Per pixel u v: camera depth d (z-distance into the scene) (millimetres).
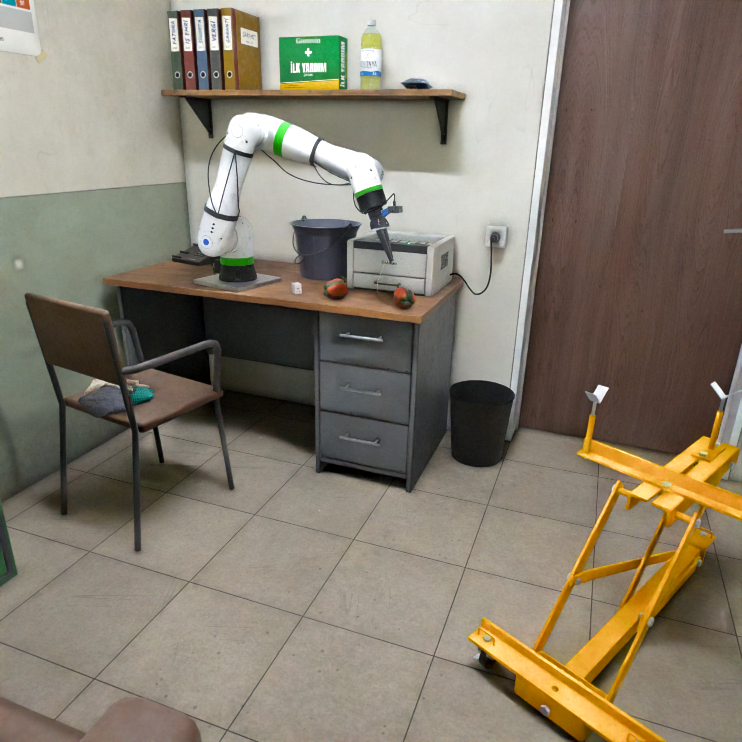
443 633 1749
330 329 2321
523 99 2384
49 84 2239
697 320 2573
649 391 2740
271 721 1473
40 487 2416
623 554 2106
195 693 1542
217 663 1631
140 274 2642
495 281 2660
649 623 1465
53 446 2504
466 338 2794
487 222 2588
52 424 2483
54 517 2231
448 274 2590
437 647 1700
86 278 2537
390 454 2413
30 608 1803
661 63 2320
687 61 2289
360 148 2674
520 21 2300
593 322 2725
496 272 2645
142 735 803
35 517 2228
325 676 1600
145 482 2469
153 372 2381
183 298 3032
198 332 3191
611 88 2404
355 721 1478
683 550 1511
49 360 2023
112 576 1941
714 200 2407
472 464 2647
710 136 2342
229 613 1803
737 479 2579
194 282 2500
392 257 2180
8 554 1893
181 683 1569
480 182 2544
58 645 1675
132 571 1965
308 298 2316
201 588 1899
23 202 2211
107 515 2250
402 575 1978
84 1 2328
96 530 2164
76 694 1531
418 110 2536
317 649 1683
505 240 2549
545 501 2406
